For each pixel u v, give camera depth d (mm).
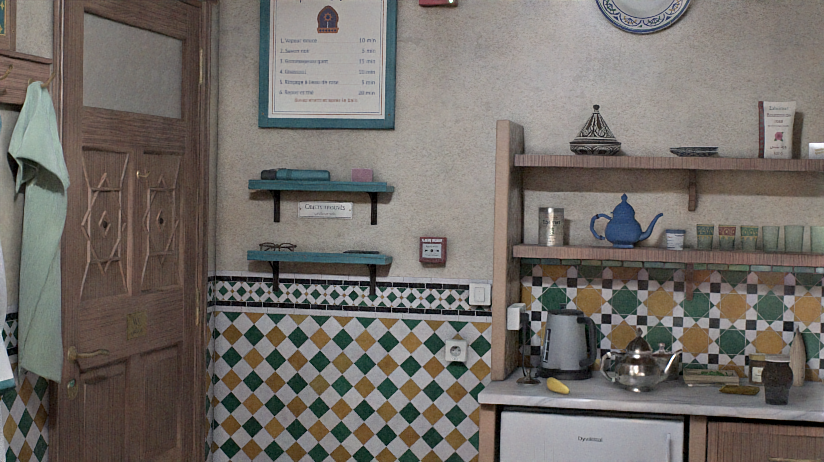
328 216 4718
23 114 3333
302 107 4720
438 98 4628
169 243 4404
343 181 4585
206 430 4771
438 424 4662
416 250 4660
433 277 4650
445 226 4636
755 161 4185
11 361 3377
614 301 4512
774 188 4400
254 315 4792
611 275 4511
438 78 4626
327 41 4694
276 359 4779
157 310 4299
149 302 4233
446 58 4618
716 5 4422
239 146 4786
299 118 4712
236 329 4808
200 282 4636
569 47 4529
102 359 3903
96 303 3856
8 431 3371
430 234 4648
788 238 4395
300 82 4719
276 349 4778
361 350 4712
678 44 4452
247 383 4805
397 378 4688
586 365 4299
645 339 4494
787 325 4395
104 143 3877
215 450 4838
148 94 4227
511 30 4567
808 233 4382
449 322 4642
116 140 3958
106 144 3891
